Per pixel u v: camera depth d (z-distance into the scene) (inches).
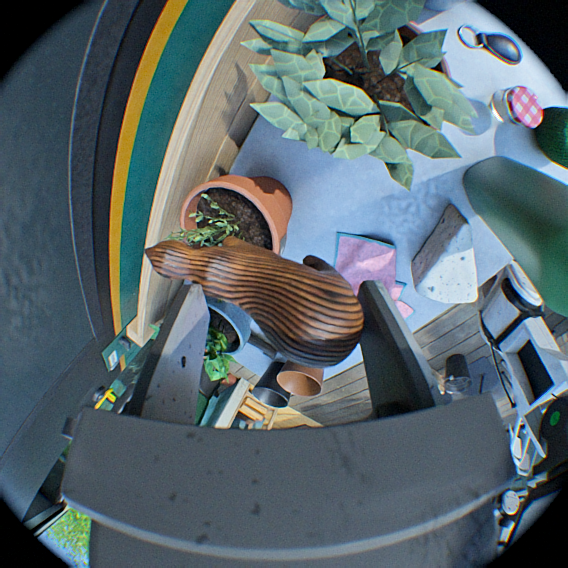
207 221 11.06
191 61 7.45
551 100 3.66
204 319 3.94
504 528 7.40
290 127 5.08
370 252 12.39
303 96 4.23
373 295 3.40
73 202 7.54
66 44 2.41
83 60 3.41
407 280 13.12
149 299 15.25
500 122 6.19
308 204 12.67
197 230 9.16
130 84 5.99
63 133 4.97
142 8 3.26
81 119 5.19
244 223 10.41
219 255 3.78
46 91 3.15
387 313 3.06
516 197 4.69
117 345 23.04
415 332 53.39
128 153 9.00
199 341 3.61
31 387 9.74
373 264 12.91
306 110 4.55
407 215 11.01
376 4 2.40
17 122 2.94
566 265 2.70
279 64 3.45
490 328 18.52
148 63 5.78
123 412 2.20
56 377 12.84
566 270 2.72
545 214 3.42
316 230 13.44
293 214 13.33
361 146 4.45
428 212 10.46
